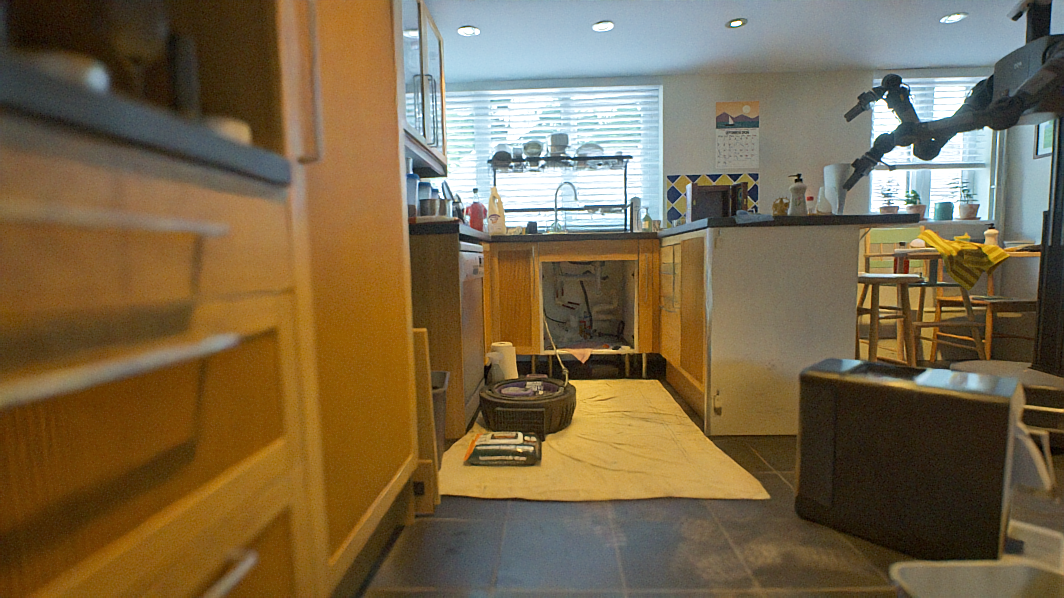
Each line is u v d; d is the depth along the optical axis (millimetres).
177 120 502
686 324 2324
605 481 1625
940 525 1139
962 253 2633
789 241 1956
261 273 663
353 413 964
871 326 2116
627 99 3453
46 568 378
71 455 401
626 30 2706
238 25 713
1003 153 3326
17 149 359
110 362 435
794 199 1968
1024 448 1082
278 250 705
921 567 964
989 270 2727
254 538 645
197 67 721
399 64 1274
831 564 1172
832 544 1253
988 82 2006
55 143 388
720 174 3428
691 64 3200
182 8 713
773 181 3427
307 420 778
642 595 1081
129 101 444
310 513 783
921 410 1151
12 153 356
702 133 3414
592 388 2805
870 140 3377
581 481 1633
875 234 3179
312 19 745
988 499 1071
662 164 3453
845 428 1277
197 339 542
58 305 389
